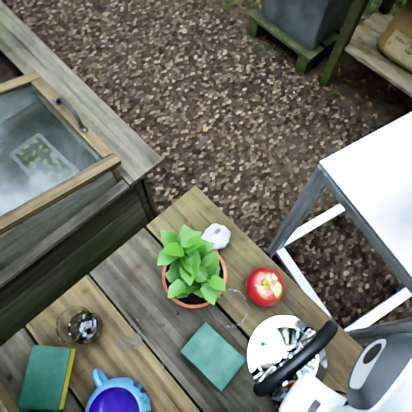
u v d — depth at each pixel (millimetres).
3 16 1369
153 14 2250
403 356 389
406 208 845
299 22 1940
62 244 1086
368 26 1874
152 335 686
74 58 2083
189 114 1950
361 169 884
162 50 2130
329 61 1914
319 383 471
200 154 1848
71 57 2085
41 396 611
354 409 403
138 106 1960
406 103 2030
